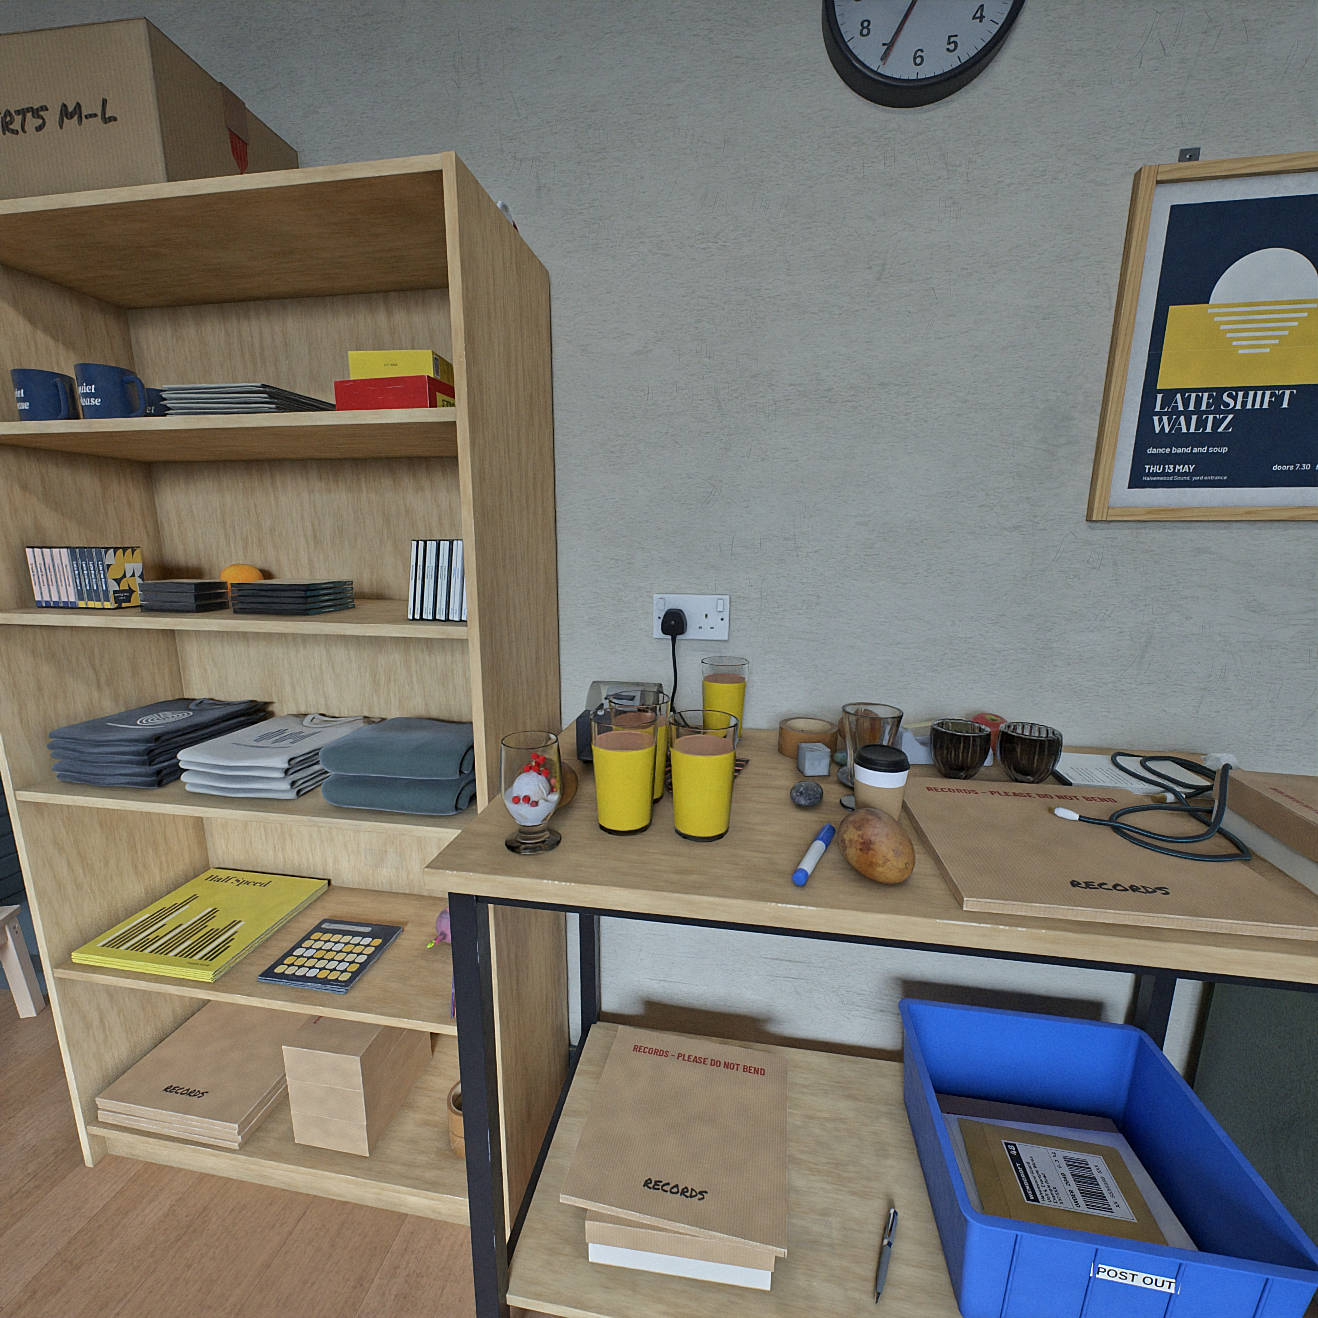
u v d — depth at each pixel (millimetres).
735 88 1025
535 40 1061
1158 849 704
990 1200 930
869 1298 864
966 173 994
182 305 1231
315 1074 1157
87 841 1220
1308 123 911
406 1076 1300
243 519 1304
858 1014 1315
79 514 1183
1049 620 1102
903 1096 1177
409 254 1005
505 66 1077
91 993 1238
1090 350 1012
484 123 1100
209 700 1369
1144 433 1011
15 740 1094
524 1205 999
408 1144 1202
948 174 998
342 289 1148
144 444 1056
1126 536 1055
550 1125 1135
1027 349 1027
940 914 611
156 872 1366
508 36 1067
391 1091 1246
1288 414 973
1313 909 622
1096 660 1101
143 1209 1176
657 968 1376
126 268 1062
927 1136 994
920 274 1032
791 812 838
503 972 1021
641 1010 1405
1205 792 886
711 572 1186
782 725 1070
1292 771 1083
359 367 922
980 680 1141
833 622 1166
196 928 1253
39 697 1128
